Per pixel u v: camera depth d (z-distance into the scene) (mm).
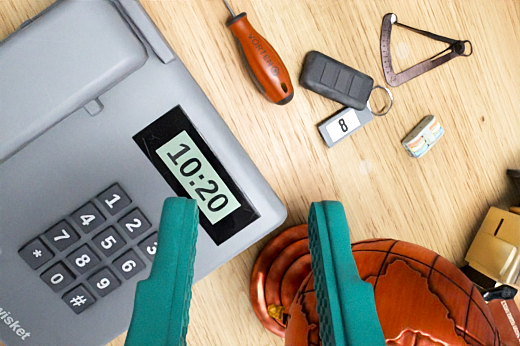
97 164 274
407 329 221
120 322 302
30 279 286
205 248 297
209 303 363
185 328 126
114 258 290
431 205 435
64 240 279
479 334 231
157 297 126
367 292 132
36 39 221
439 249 443
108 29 228
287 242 373
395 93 411
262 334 382
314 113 383
